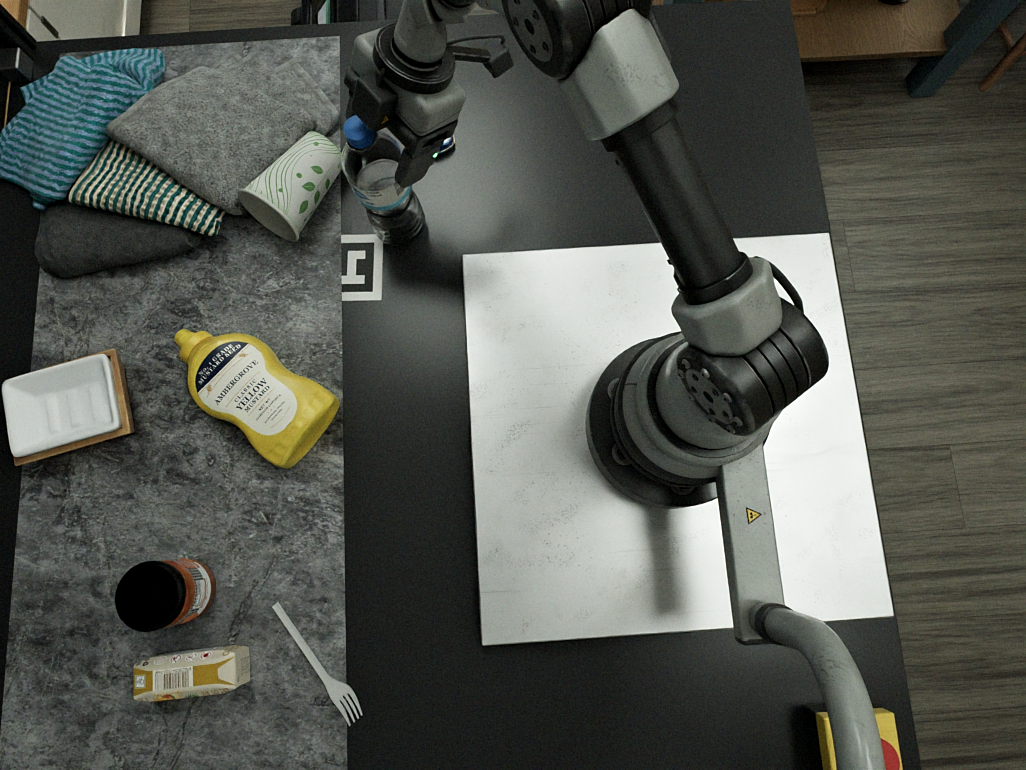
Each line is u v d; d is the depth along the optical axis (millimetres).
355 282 805
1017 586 1437
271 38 875
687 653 718
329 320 794
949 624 1421
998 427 1508
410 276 806
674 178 398
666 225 414
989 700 1390
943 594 1434
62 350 786
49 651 717
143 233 780
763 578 576
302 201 767
